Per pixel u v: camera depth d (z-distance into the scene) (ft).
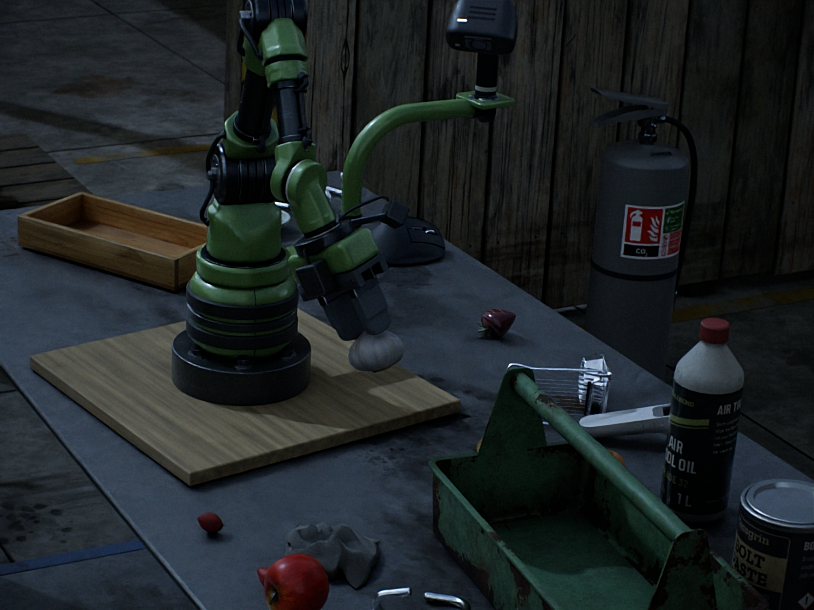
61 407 8.115
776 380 15.946
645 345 15.035
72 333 8.853
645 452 7.989
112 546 11.210
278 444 7.746
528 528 7.303
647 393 8.546
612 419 8.055
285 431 7.860
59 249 9.695
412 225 9.957
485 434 7.202
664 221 14.715
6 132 21.304
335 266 7.118
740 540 6.679
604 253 14.895
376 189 15.574
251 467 7.648
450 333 9.077
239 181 7.891
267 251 8.008
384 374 8.438
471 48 8.345
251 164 7.885
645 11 16.212
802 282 18.132
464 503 6.853
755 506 6.620
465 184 15.960
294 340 8.351
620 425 8.013
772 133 17.335
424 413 8.127
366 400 8.178
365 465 7.759
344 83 15.103
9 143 19.351
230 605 6.696
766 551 6.577
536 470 7.338
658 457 7.950
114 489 7.454
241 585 6.826
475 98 8.614
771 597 6.620
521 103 15.943
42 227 9.713
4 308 9.090
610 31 16.115
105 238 9.532
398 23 15.143
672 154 14.689
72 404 8.146
